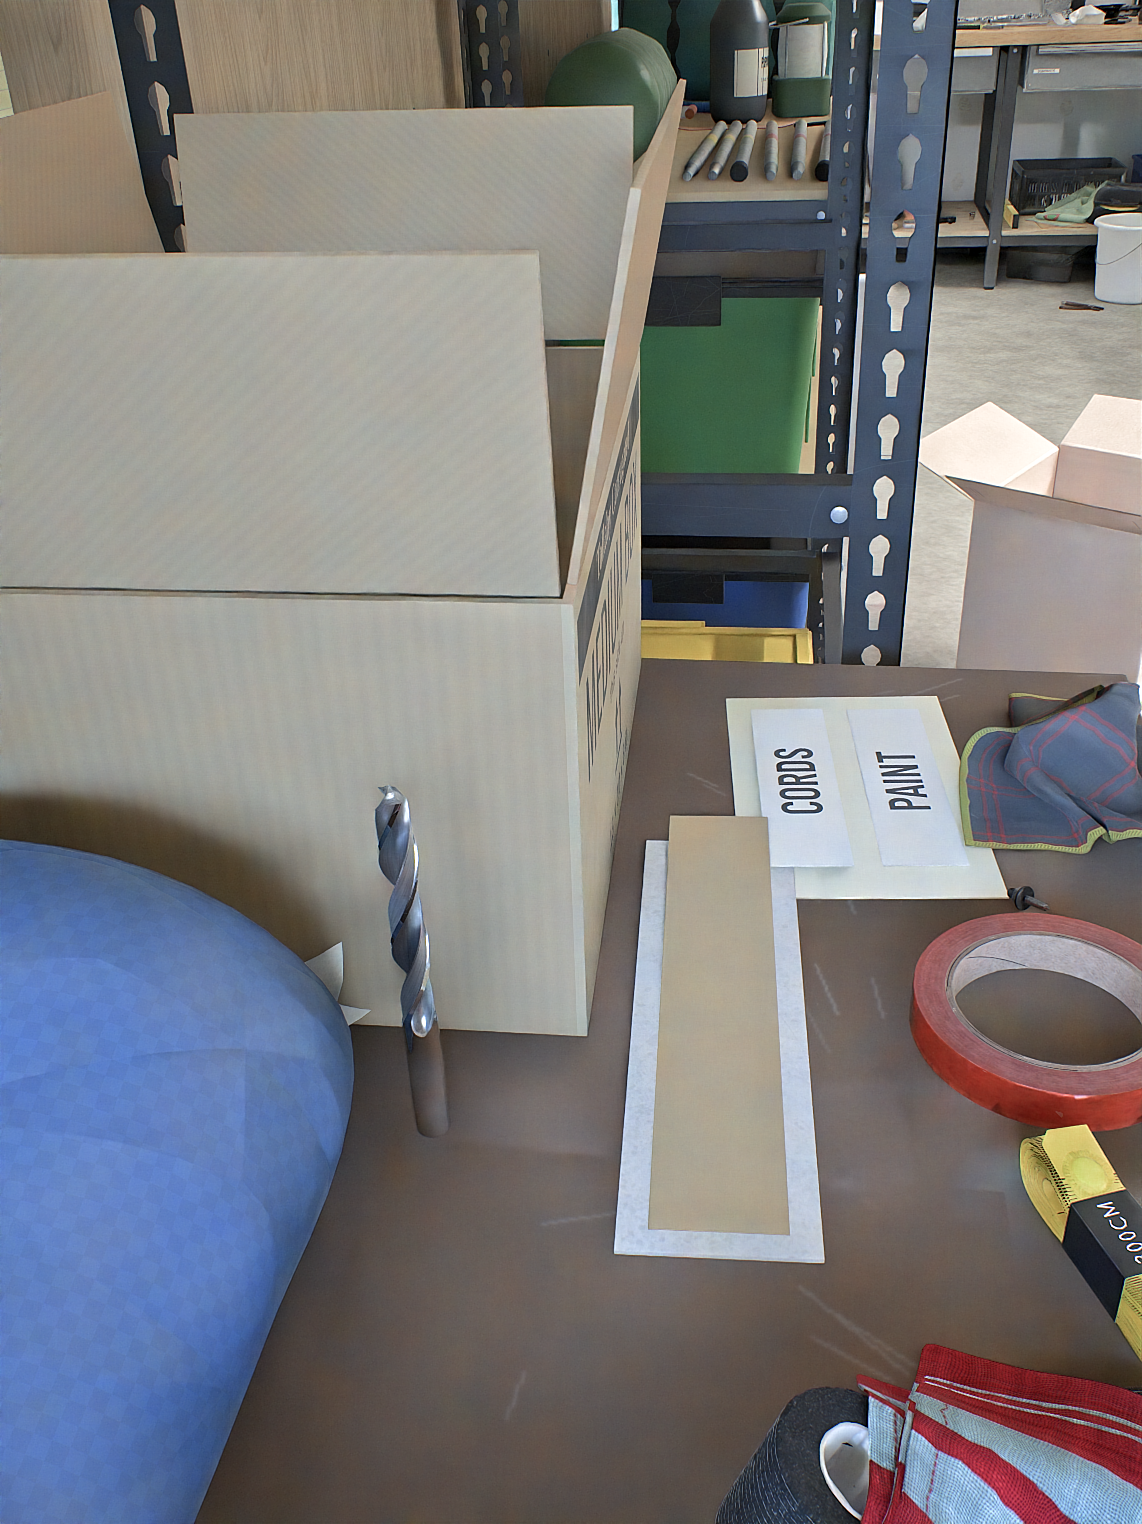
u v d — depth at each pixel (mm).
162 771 504
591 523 476
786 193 1717
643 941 595
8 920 397
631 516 710
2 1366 327
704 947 588
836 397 1710
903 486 826
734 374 1921
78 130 657
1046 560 2125
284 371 405
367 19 1290
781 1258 452
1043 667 2206
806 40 2313
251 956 429
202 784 506
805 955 588
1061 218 5239
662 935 598
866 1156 490
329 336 396
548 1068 535
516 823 500
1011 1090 496
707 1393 413
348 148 711
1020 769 658
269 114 709
